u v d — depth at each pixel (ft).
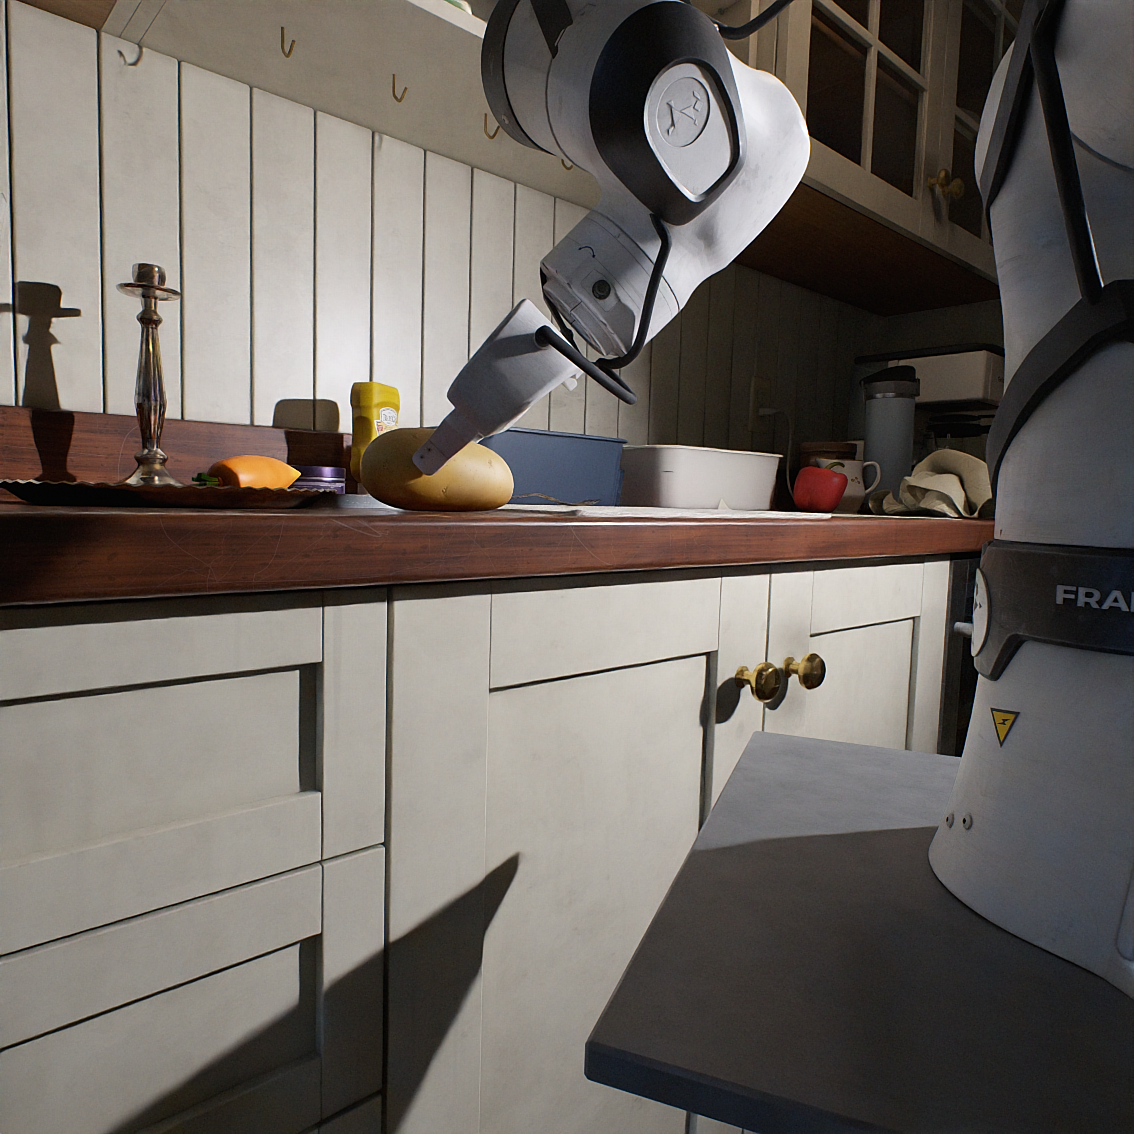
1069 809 0.902
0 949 1.113
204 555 1.174
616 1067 0.720
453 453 1.631
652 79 1.339
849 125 4.882
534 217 4.040
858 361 5.336
